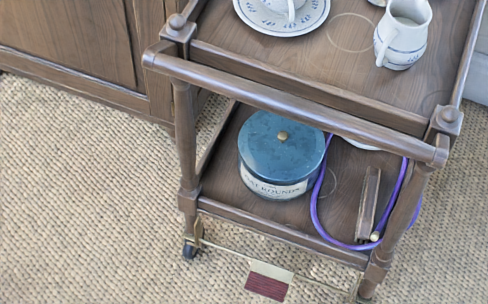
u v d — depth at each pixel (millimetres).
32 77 1627
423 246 1621
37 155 1637
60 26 1428
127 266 1507
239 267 1537
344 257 1306
